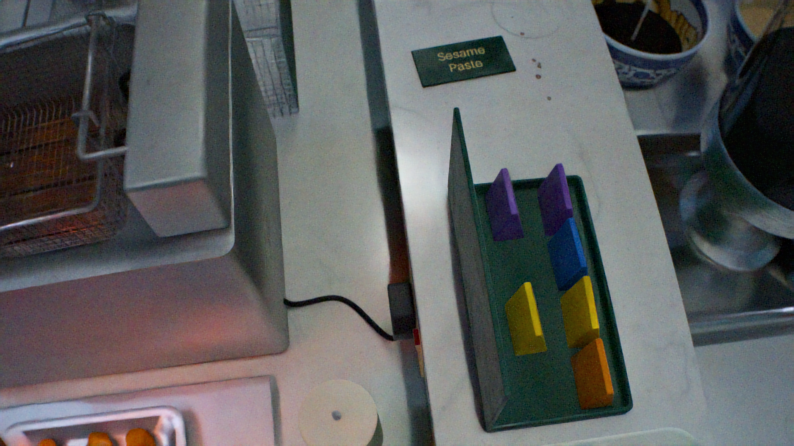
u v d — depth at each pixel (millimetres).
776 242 724
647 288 557
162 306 576
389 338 741
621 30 835
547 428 528
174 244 503
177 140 442
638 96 844
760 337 749
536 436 526
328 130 834
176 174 435
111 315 578
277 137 833
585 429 527
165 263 499
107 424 710
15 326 569
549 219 554
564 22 636
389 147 826
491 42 624
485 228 570
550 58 623
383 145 827
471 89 613
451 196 547
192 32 469
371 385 746
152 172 436
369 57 865
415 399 741
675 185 757
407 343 758
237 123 562
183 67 459
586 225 565
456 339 548
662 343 544
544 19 637
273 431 722
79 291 522
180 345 675
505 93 612
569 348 540
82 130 448
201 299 573
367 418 634
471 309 514
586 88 613
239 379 738
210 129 458
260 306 613
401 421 735
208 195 456
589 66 620
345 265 784
